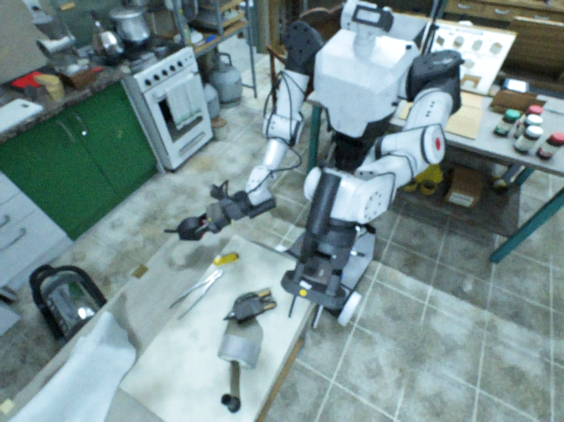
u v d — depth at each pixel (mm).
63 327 1448
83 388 735
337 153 1146
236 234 1114
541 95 1787
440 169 2152
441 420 1395
